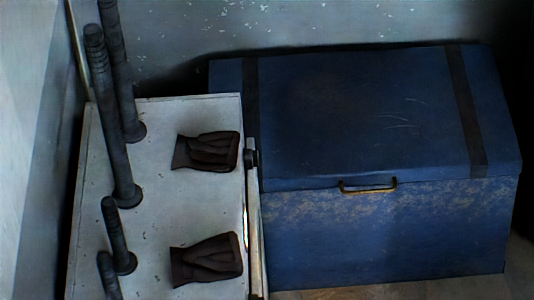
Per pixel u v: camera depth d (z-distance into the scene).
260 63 2.606
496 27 2.742
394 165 2.388
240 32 2.637
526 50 2.784
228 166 1.924
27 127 1.637
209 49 2.661
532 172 2.797
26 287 1.551
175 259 1.770
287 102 2.514
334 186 2.383
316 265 2.581
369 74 2.597
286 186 2.361
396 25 2.691
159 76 2.699
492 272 2.702
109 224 1.673
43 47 1.787
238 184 1.911
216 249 1.775
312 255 2.552
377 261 2.603
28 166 1.627
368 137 2.446
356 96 2.540
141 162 1.935
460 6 2.677
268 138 2.428
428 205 2.481
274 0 2.582
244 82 2.553
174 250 1.784
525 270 2.724
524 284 2.693
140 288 1.735
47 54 1.818
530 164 2.815
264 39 2.664
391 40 2.724
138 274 1.755
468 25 2.724
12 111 1.545
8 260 1.459
